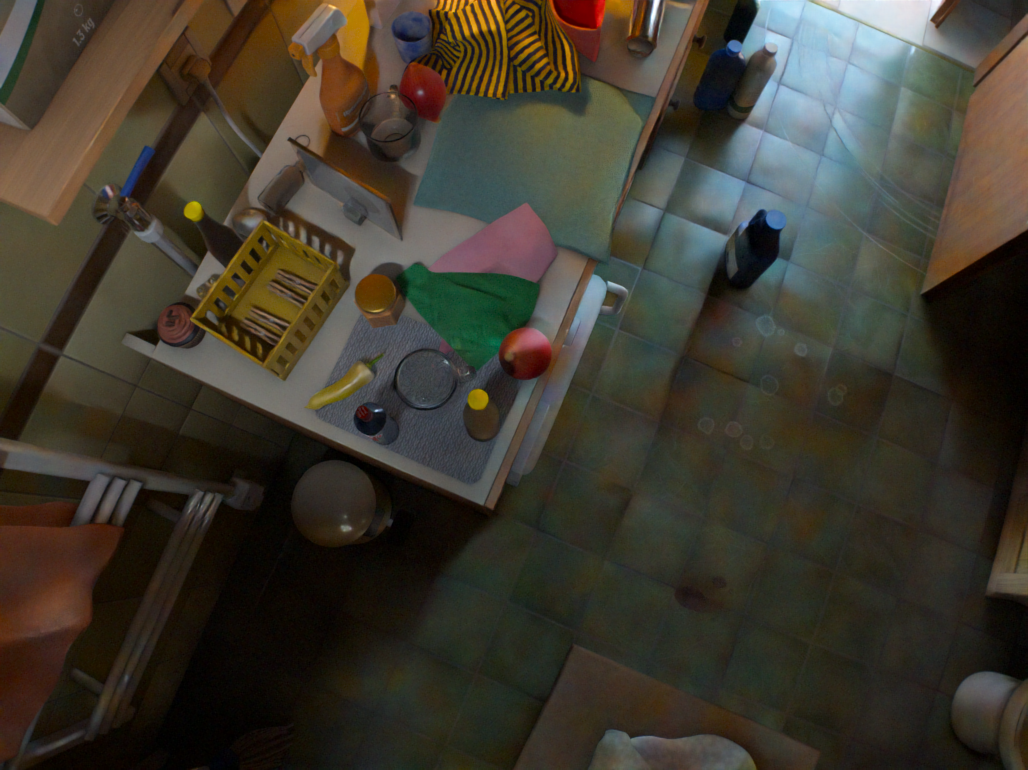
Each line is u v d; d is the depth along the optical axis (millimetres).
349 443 912
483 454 906
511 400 922
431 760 1637
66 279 791
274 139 1016
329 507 1483
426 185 992
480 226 983
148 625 1141
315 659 1692
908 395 1851
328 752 1639
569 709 1656
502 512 1777
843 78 2088
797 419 1835
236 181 1074
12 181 474
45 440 861
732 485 1795
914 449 1817
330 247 976
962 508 1779
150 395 1077
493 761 1637
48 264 752
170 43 515
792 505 1783
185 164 929
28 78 458
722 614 1720
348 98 935
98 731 1096
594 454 1812
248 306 949
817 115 2052
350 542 1497
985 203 1708
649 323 1894
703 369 1866
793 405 1844
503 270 952
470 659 1694
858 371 1866
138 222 802
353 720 1658
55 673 848
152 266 952
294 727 1652
